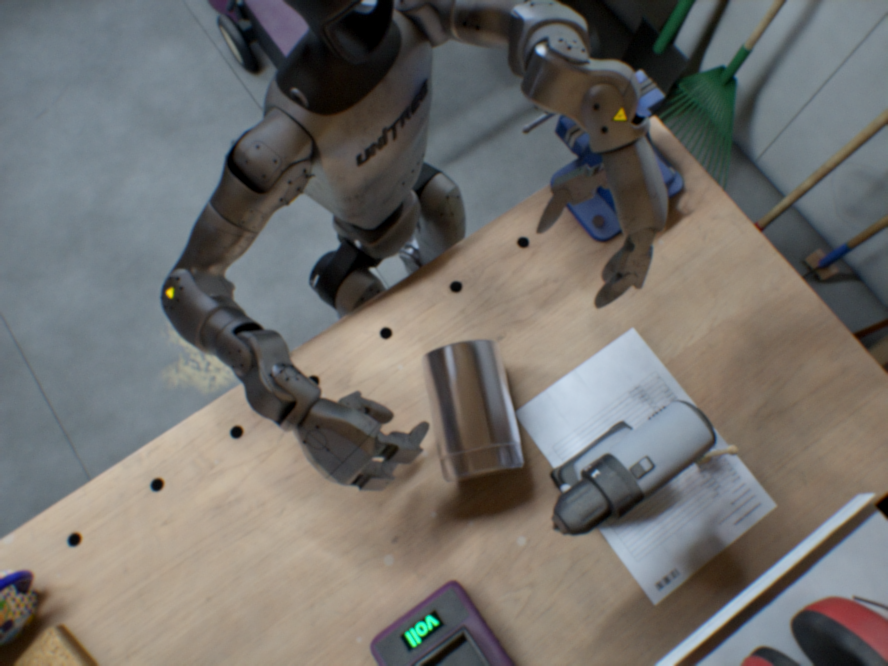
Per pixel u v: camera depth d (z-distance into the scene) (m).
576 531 0.634
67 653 0.758
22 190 1.923
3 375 1.769
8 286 1.840
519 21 0.651
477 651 0.719
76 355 1.787
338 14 0.566
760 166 1.958
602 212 0.938
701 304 0.916
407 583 0.811
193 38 2.077
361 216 0.906
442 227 1.205
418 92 0.784
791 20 1.585
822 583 0.548
